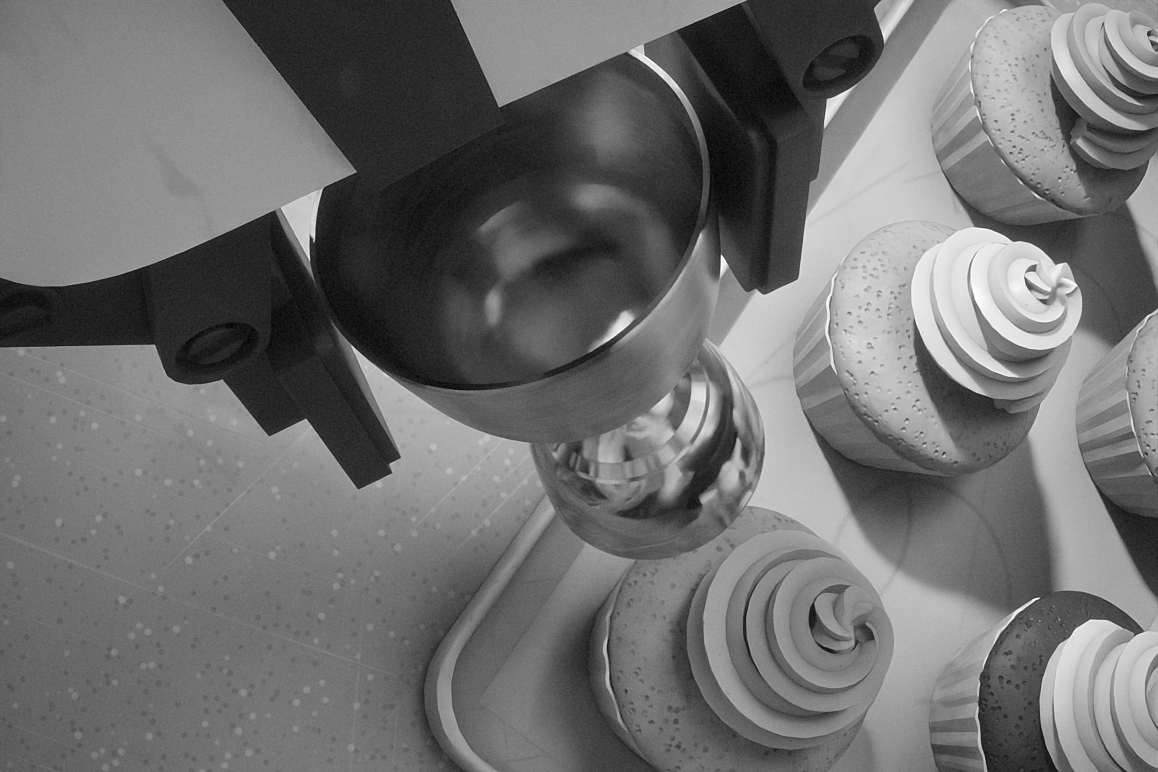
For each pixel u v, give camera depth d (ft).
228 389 0.988
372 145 0.344
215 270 0.407
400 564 1.009
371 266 0.592
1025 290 0.948
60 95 0.275
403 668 0.994
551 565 1.037
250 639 0.959
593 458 0.707
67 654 0.910
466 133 0.365
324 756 0.960
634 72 0.546
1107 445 1.195
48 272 0.336
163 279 0.398
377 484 1.015
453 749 0.944
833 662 0.831
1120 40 1.060
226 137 0.316
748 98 0.485
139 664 0.927
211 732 0.935
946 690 1.104
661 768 0.914
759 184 0.507
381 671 0.988
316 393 0.487
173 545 0.952
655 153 0.595
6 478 0.918
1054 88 1.144
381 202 0.592
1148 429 1.130
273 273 0.456
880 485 1.156
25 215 0.309
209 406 0.981
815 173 0.567
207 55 0.284
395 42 0.303
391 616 0.999
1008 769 1.004
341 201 0.566
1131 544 1.250
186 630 0.943
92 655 0.916
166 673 0.932
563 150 0.623
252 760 0.942
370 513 1.009
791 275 0.584
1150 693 0.947
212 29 0.277
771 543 0.904
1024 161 1.140
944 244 0.996
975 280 0.960
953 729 1.073
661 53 0.539
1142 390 1.135
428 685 0.967
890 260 1.046
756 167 0.495
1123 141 1.107
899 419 1.022
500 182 0.634
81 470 0.938
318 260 0.542
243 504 0.976
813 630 0.834
